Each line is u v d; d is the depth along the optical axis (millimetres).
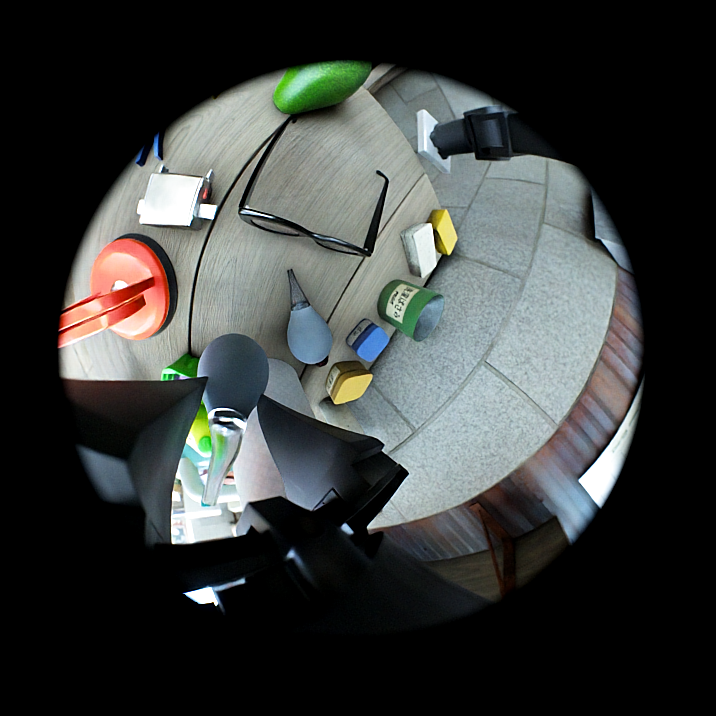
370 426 341
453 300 242
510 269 150
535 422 102
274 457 57
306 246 131
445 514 150
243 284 118
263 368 92
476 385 194
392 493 51
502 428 143
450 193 223
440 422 227
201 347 120
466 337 219
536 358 119
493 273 178
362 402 374
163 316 66
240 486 69
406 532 187
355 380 267
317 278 164
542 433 87
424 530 164
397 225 165
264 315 154
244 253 100
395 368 322
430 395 254
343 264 170
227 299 116
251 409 74
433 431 233
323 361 230
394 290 215
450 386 229
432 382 256
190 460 108
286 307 165
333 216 121
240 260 102
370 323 237
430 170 261
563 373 78
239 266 105
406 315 199
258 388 82
